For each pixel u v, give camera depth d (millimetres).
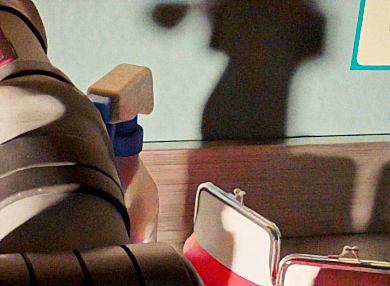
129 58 941
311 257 804
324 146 1004
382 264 802
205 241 907
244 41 961
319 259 802
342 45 986
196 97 973
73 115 334
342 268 802
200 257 909
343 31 980
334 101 1009
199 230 918
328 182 1022
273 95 991
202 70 963
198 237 918
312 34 974
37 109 331
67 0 905
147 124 972
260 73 978
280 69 981
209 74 966
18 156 312
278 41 969
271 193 1011
